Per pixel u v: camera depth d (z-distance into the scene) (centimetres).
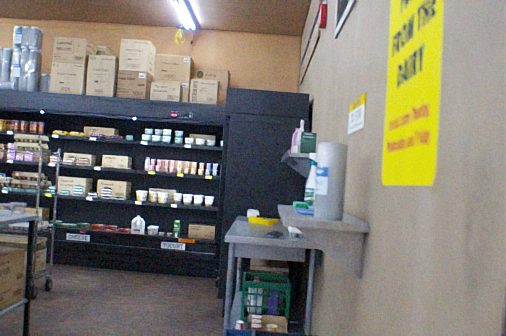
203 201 718.3
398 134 156.2
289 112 474.0
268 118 474.0
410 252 135.2
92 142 720.1
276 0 599.1
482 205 91.9
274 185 473.0
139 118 647.1
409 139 143.5
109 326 414.9
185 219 718.0
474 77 99.4
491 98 90.9
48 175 719.6
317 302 334.6
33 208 689.6
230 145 473.7
